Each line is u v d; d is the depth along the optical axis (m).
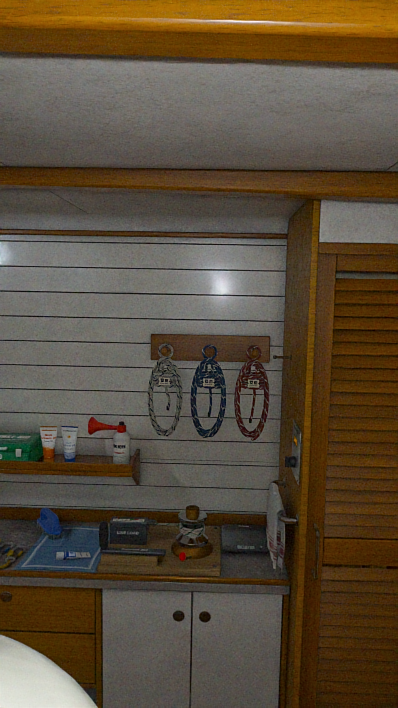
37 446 2.050
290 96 0.748
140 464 2.142
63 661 1.793
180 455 2.133
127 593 1.759
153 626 1.769
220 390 2.098
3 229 2.037
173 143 0.999
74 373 2.108
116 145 1.021
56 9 0.460
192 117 0.847
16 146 1.042
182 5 0.457
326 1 0.453
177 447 2.130
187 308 2.065
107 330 2.084
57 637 1.784
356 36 0.462
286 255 2.032
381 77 0.676
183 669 1.784
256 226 2.013
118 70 0.670
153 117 0.851
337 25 0.456
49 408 2.127
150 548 1.821
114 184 1.208
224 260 2.040
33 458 2.004
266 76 0.680
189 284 2.055
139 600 1.760
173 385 1.988
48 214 1.985
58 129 0.925
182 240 2.037
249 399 2.099
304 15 0.455
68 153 1.088
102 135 0.956
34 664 0.183
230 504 2.150
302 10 0.455
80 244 2.050
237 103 0.780
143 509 2.164
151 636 1.774
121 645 1.781
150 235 2.022
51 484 2.163
